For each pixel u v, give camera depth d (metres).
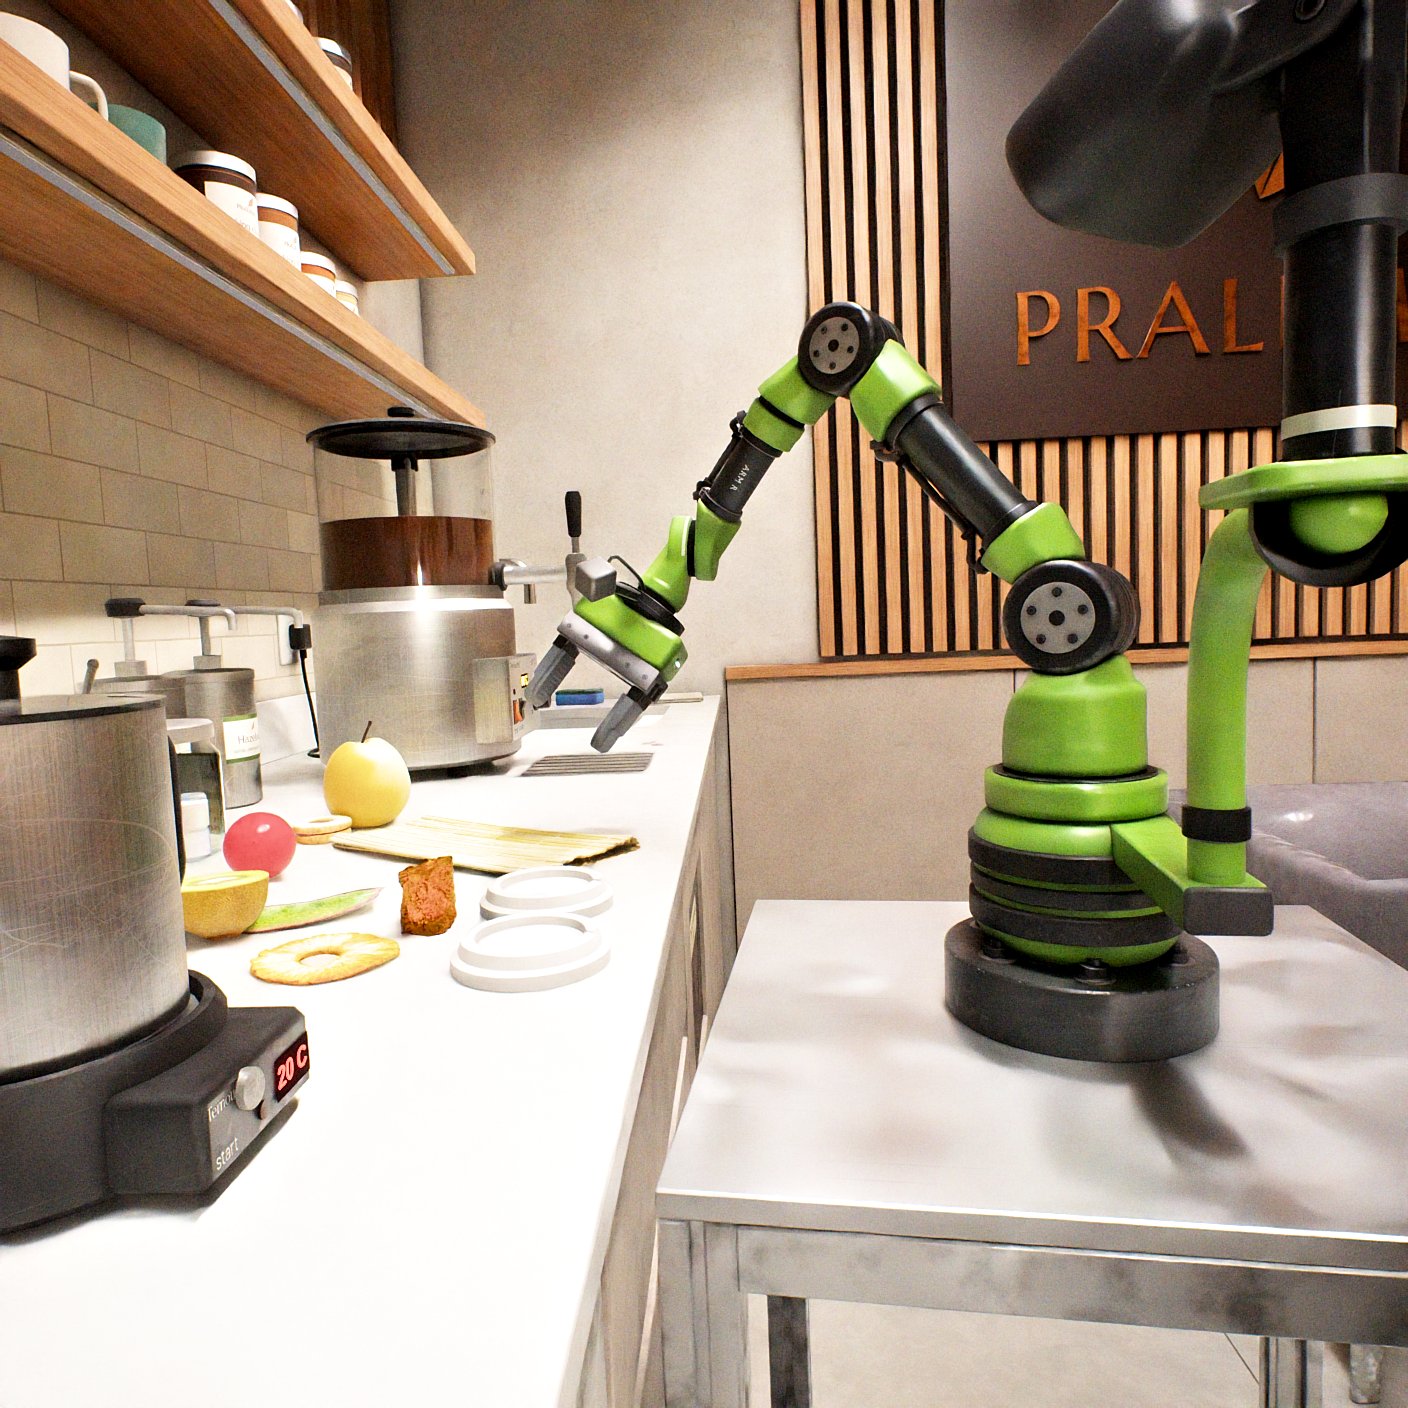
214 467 1.327
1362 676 2.179
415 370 1.511
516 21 2.188
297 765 1.384
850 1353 1.463
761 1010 0.713
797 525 2.243
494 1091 0.395
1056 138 0.321
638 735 1.561
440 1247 0.297
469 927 0.610
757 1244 0.491
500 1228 0.305
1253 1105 0.552
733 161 2.184
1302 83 0.288
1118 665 0.645
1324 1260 0.441
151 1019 0.346
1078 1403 1.354
